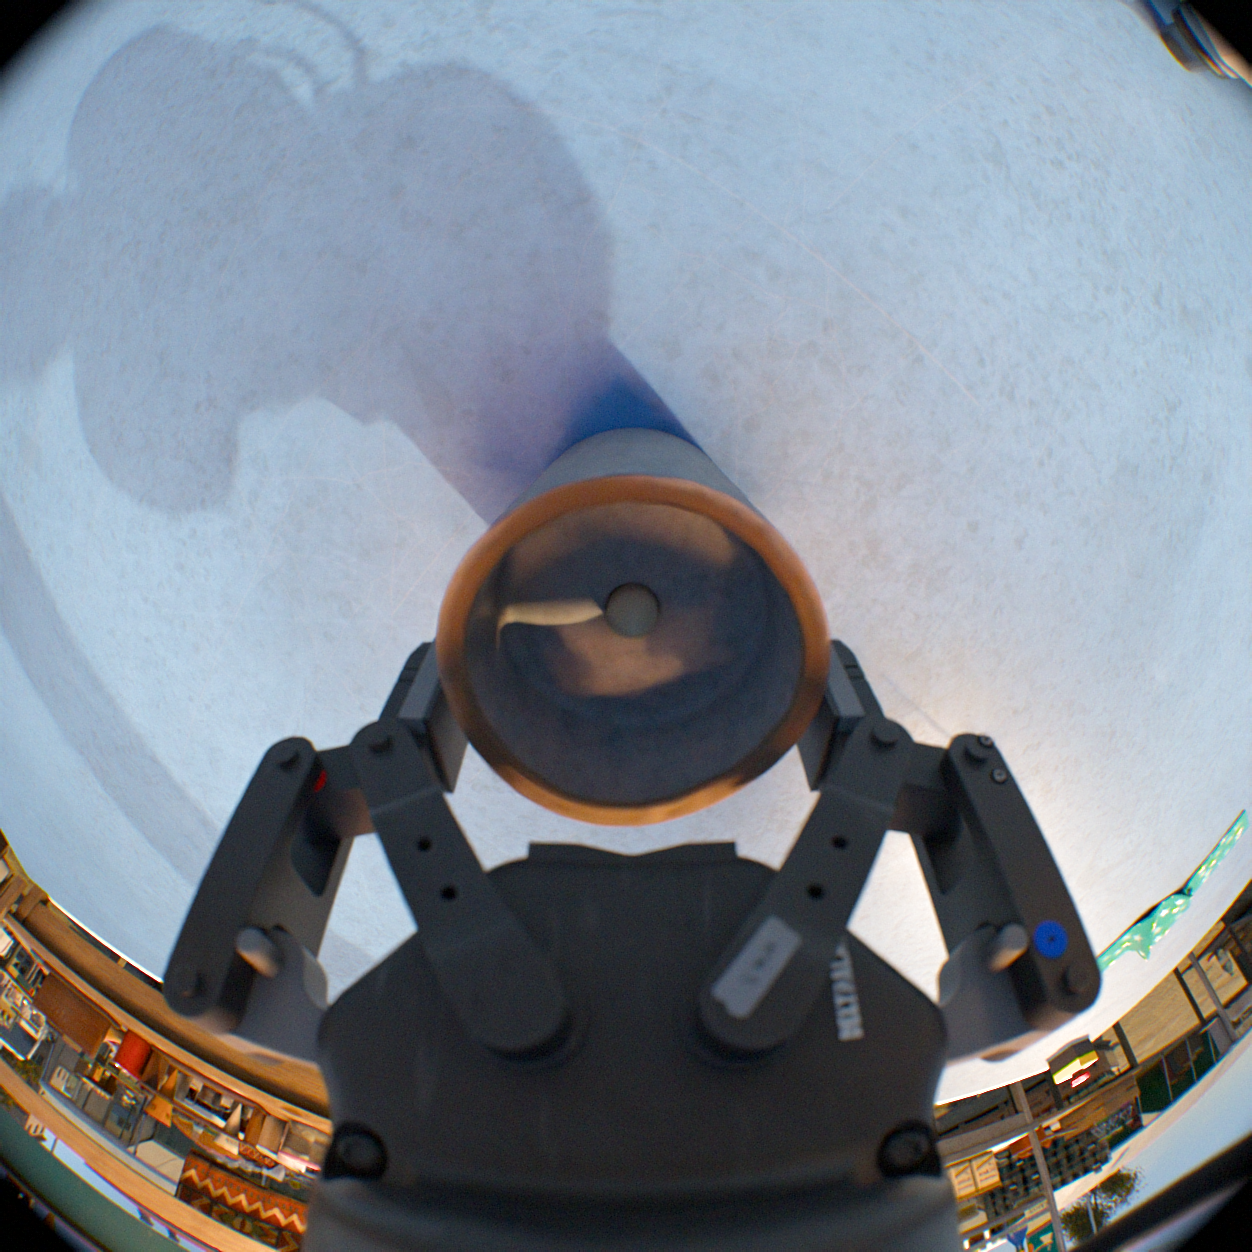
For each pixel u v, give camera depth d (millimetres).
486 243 157
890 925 297
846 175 142
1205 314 135
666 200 150
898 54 112
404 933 306
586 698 147
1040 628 211
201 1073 679
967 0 86
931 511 192
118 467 184
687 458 124
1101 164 116
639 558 131
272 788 82
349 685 228
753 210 151
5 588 210
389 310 166
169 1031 710
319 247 153
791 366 174
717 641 139
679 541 129
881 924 296
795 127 135
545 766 122
